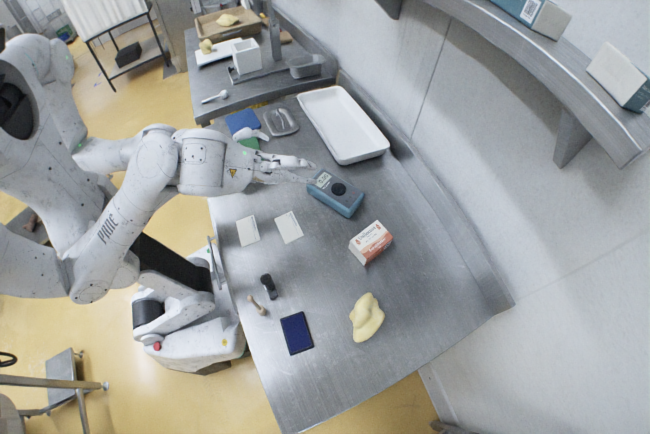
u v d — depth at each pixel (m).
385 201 0.703
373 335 0.569
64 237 0.352
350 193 0.660
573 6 0.186
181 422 1.181
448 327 0.584
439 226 0.685
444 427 1.064
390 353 0.557
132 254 0.540
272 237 0.642
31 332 1.225
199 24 1.129
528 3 0.167
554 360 0.490
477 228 0.638
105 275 0.364
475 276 0.627
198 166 0.315
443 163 0.664
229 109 0.841
